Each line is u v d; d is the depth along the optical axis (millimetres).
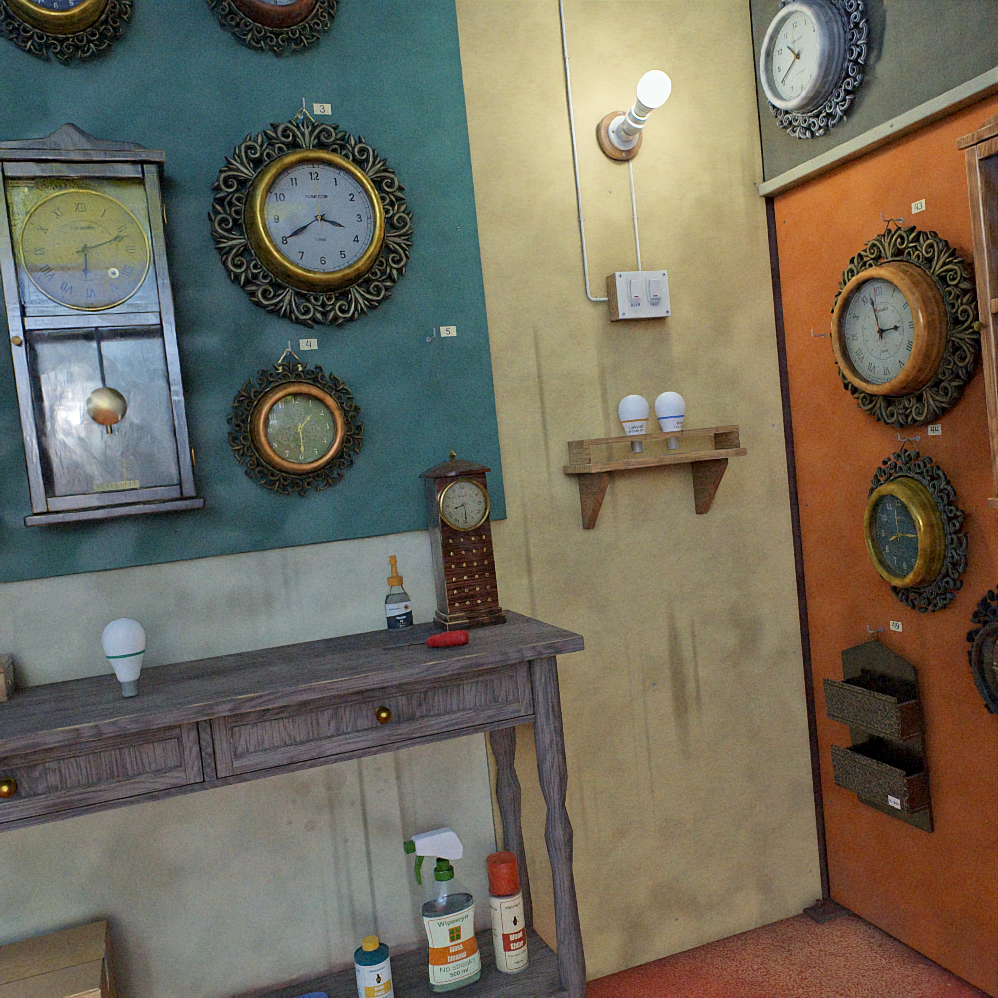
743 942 1983
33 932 1538
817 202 1875
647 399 1912
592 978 1896
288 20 1590
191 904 1624
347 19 1672
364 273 1655
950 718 1704
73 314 1428
